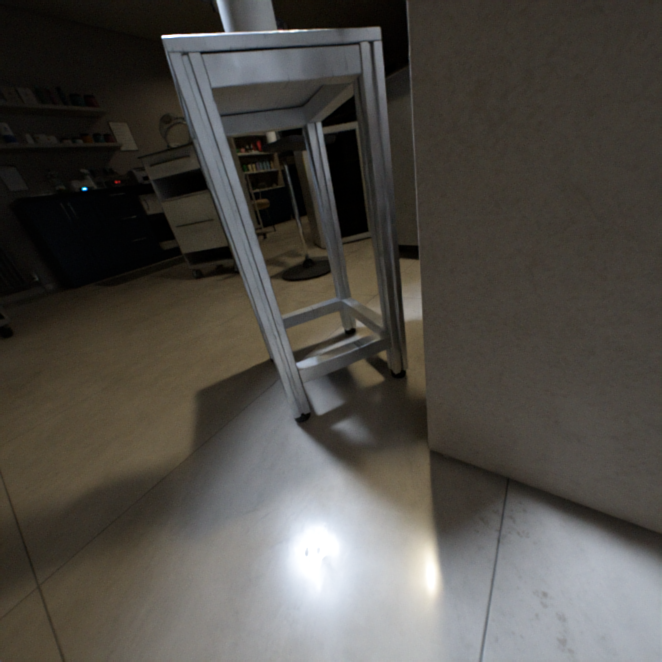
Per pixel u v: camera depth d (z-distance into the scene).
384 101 0.473
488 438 0.437
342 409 0.677
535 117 0.242
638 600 0.320
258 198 4.990
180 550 0.460
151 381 0.966
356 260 1.896
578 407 0.339
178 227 2.095
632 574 0.340
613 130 0.222
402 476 0.501
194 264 2.277
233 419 0.717
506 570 0.364
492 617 0.330
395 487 0.486
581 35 0.209
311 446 0.597
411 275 1.429
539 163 0.255
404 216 1.573
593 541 0.374
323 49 0.417
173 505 0.534
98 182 3.246
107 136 3.345
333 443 0.593
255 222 2.316
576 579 0.345
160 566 0.444
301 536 0.445
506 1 0.221
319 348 0.953
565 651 0.298
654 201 0.228
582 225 0.259
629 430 0.320
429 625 0.333
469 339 0.375
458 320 0.370
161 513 0.524
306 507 0.484
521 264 0.300
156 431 0.731
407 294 1.223
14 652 0.383
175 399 0.844
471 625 0.327
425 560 0.389
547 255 0.284
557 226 0.269
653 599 0.319
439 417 0.472
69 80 3.139
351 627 0.344
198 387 0.878
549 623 0.317
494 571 0.365
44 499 0.603
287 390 0.611
